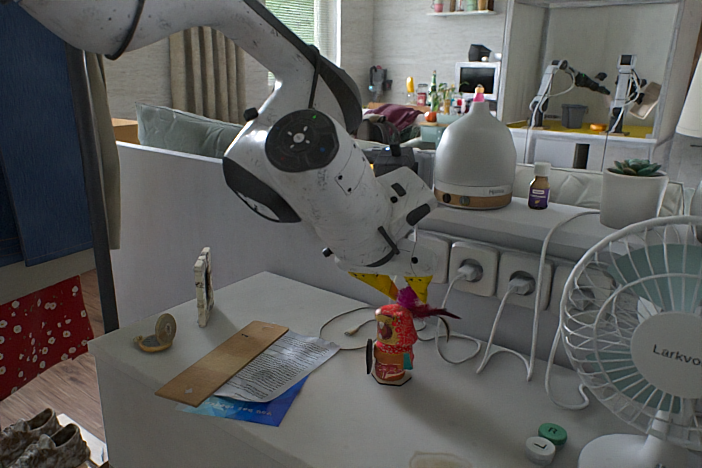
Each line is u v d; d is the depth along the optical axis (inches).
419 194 24.12
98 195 36.20
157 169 55.47
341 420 28.42
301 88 23.13
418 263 25.85
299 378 31.97
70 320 57.68
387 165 27.37
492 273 34.67
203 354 34.52
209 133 54.68
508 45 137.46
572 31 153.29
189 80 157.53
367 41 222.85
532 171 36.60
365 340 36.49
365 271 27.55
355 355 34.63
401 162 27.08
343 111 23.64
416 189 24.32
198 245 54.43
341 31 208.88
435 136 148.04
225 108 164.41
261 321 38.91
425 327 38.38
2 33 36.26
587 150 178.02
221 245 52.27
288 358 33.95
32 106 38.65
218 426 29.05
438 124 147.15
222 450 29.79
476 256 35.06
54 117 40.19
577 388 31.58
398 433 27.51
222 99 163.25
